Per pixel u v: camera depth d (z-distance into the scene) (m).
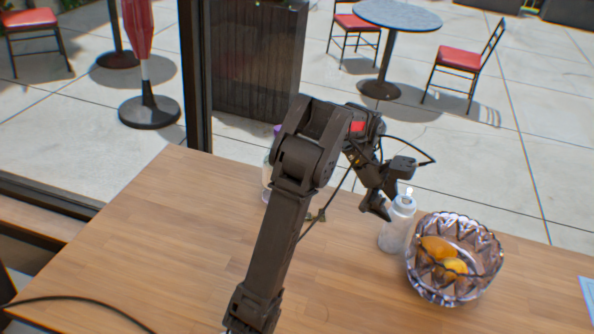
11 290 1.772
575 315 0.866
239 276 0.860
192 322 0.766
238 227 0.970
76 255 0.857
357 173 0.863
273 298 0.656
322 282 0.870
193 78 1.271
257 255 0.626
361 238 0.983
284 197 0.591
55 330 0.726
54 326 0.729
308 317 0.800
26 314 0.741
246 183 1.098
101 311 0.763
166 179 1.077
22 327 1.773
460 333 0.806
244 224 0.979
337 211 1.049
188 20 1.162
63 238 1.810
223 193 1.058
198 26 1.207
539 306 0.876
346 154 0.845
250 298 0.638
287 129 0.583
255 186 1.093
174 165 1.127
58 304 0.764
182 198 1.027
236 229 0.964
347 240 0.973
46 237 1.820
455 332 0.806
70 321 0.741
